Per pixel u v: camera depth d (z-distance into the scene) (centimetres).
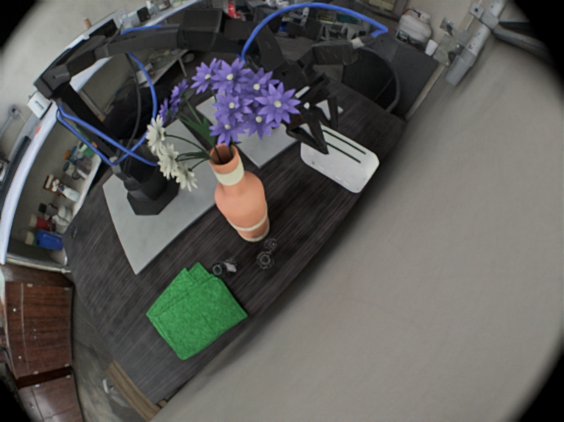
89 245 44.8
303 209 48.5
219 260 44.5
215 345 37.7
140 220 46.3
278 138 54.1
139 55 139.4
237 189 23.5
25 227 61.6
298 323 30.4
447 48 21.8
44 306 59.5
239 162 19.9
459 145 16.6
